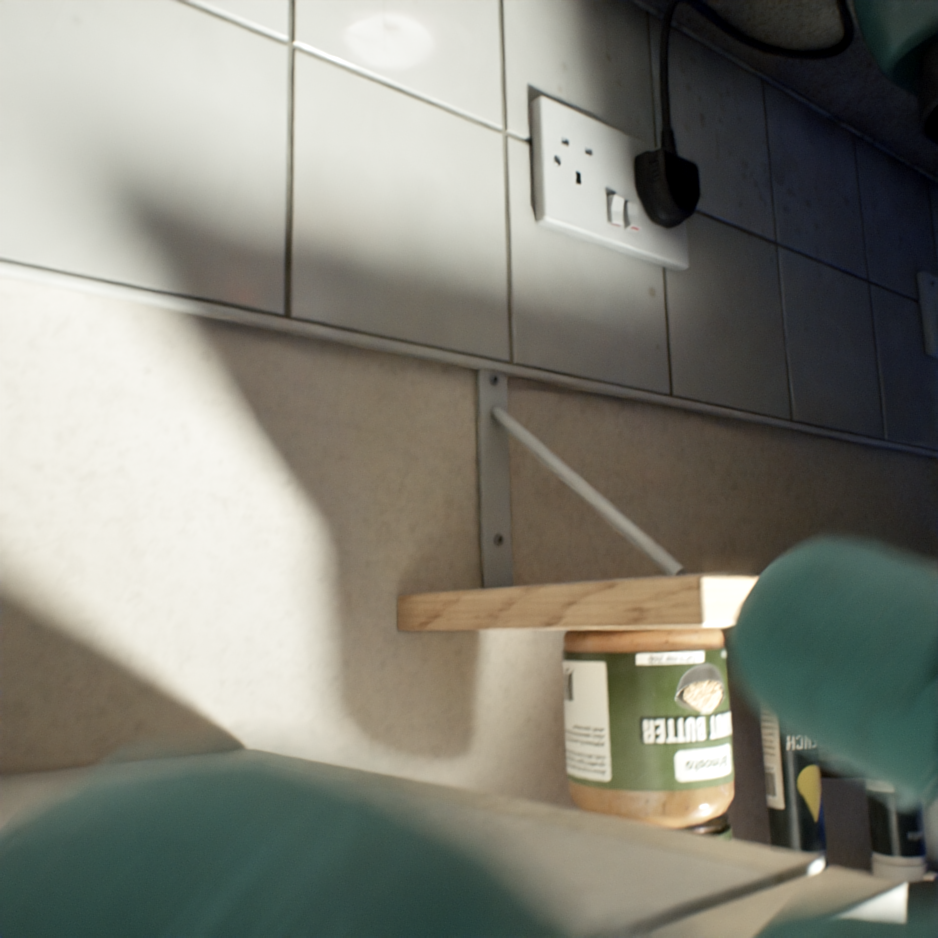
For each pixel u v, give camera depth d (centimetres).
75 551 39.7
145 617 41.2
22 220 39.6
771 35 75.2
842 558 8.9
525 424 57.7
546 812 26.8
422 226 53.7
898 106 86.3
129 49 43.8
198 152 45.3
